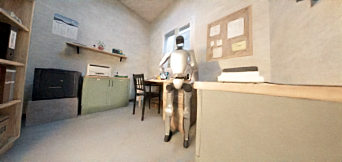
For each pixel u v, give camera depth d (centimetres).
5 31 56.8
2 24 55.9
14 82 67.8
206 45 139.1
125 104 191.3
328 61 32.5
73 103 125.3
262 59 90.6
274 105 19.1
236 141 23.7
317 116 15.1
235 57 108.1
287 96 17.8
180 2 188.8
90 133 91.4
